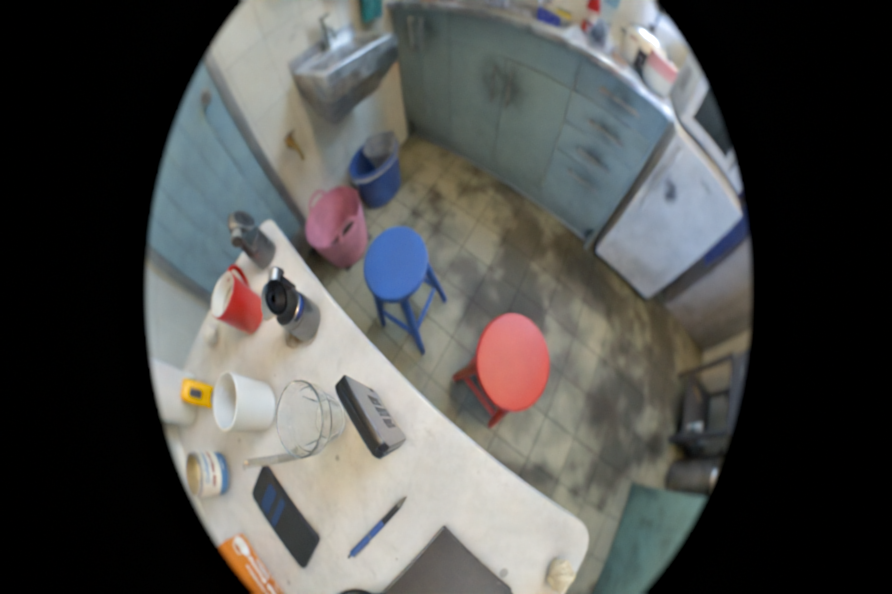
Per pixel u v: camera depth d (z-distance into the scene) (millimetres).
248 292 322
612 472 819
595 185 959
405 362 1059
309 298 346
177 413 221
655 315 1102
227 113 501
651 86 486
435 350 1078
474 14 715
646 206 797
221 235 686
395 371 331
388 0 850
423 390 1012
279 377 322
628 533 614
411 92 1309
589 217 1106
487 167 1472
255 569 170
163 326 355
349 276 1227
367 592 200
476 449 290
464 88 1078
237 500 230
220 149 539
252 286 386
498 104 1029
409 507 261
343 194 1198
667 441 821
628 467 814
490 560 230
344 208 1272
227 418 227
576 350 1057
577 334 1086
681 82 489
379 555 232
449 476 277
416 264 741
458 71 1018
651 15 475
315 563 215
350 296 1183
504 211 1370
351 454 285
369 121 1252
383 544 239
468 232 1314
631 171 768
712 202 497
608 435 890
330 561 220
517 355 634
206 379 307
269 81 611
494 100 1026
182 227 481
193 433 258
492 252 1265
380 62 766
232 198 683
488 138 1227
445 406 986
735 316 632
